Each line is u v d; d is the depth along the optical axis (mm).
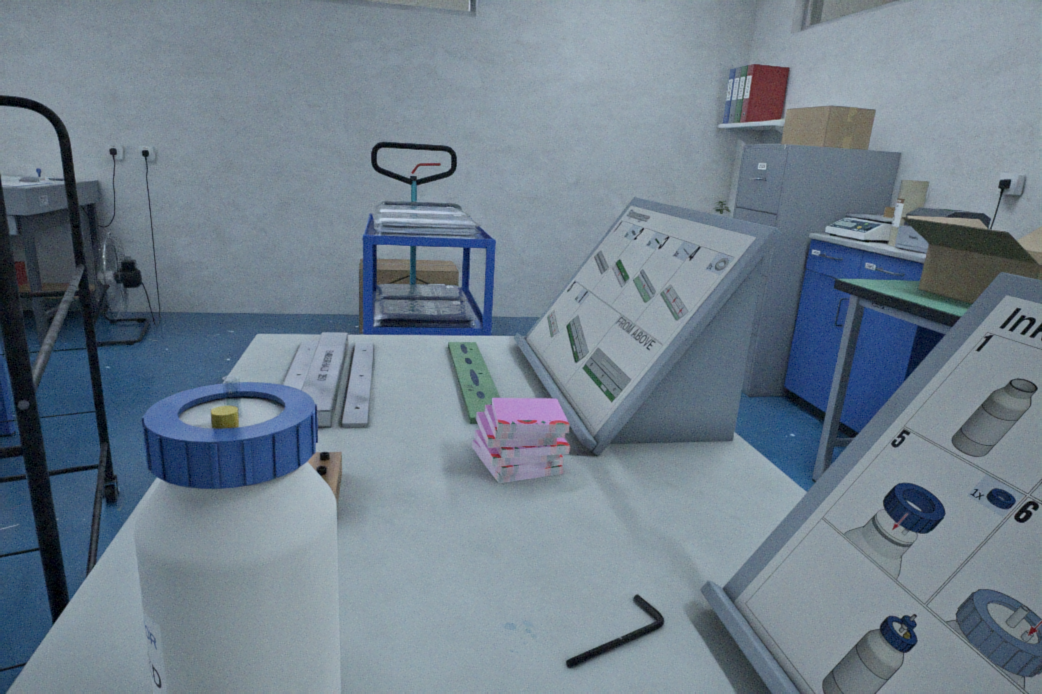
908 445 465
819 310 3279
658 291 877
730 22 4692
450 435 816
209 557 294
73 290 1681
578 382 914
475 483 702
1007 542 377
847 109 3283
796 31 4298
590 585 546
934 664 371
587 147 4770
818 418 3350
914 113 3276
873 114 3324
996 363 446
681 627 503
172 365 3537
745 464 786
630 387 791
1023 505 382
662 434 828
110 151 4170
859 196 3370
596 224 4950
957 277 2184
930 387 477
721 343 806
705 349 804
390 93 4426
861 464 487
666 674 456
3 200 924
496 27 4424
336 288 4741
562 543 603
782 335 3529
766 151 3438
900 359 2756
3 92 4026
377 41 4319
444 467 733
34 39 3975
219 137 4317
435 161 4608
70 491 2256
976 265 2113
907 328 2719
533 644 476
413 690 429
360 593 519
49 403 2957
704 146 4924
